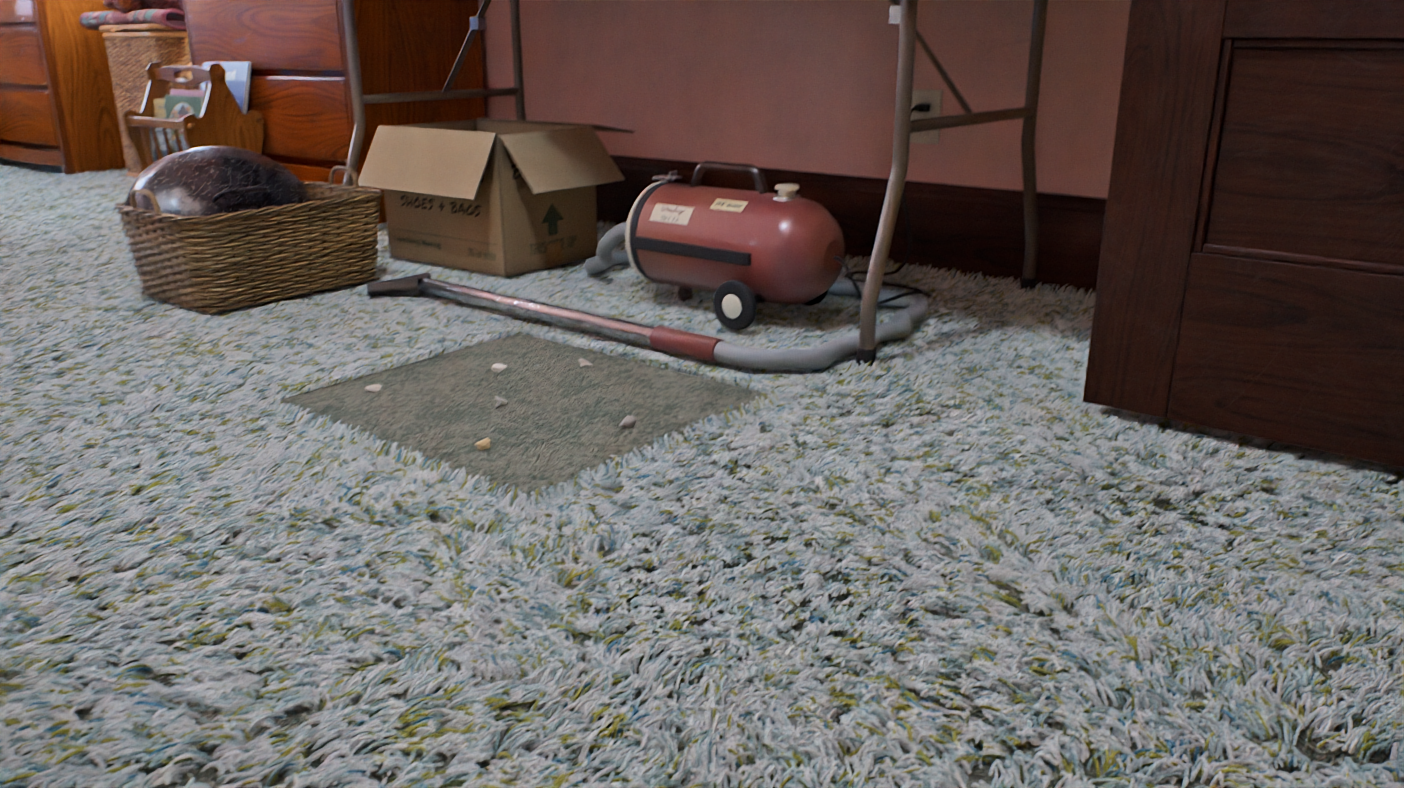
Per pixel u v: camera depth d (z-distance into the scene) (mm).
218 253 1916
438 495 1180
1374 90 1139
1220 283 1280
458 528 1101
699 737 768
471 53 3018
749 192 1877
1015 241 2180
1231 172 1252
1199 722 792
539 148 2214
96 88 4067
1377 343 1189
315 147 2910
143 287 2076
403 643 887
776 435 1359
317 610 944
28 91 4031
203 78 2942
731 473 1258
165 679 850
